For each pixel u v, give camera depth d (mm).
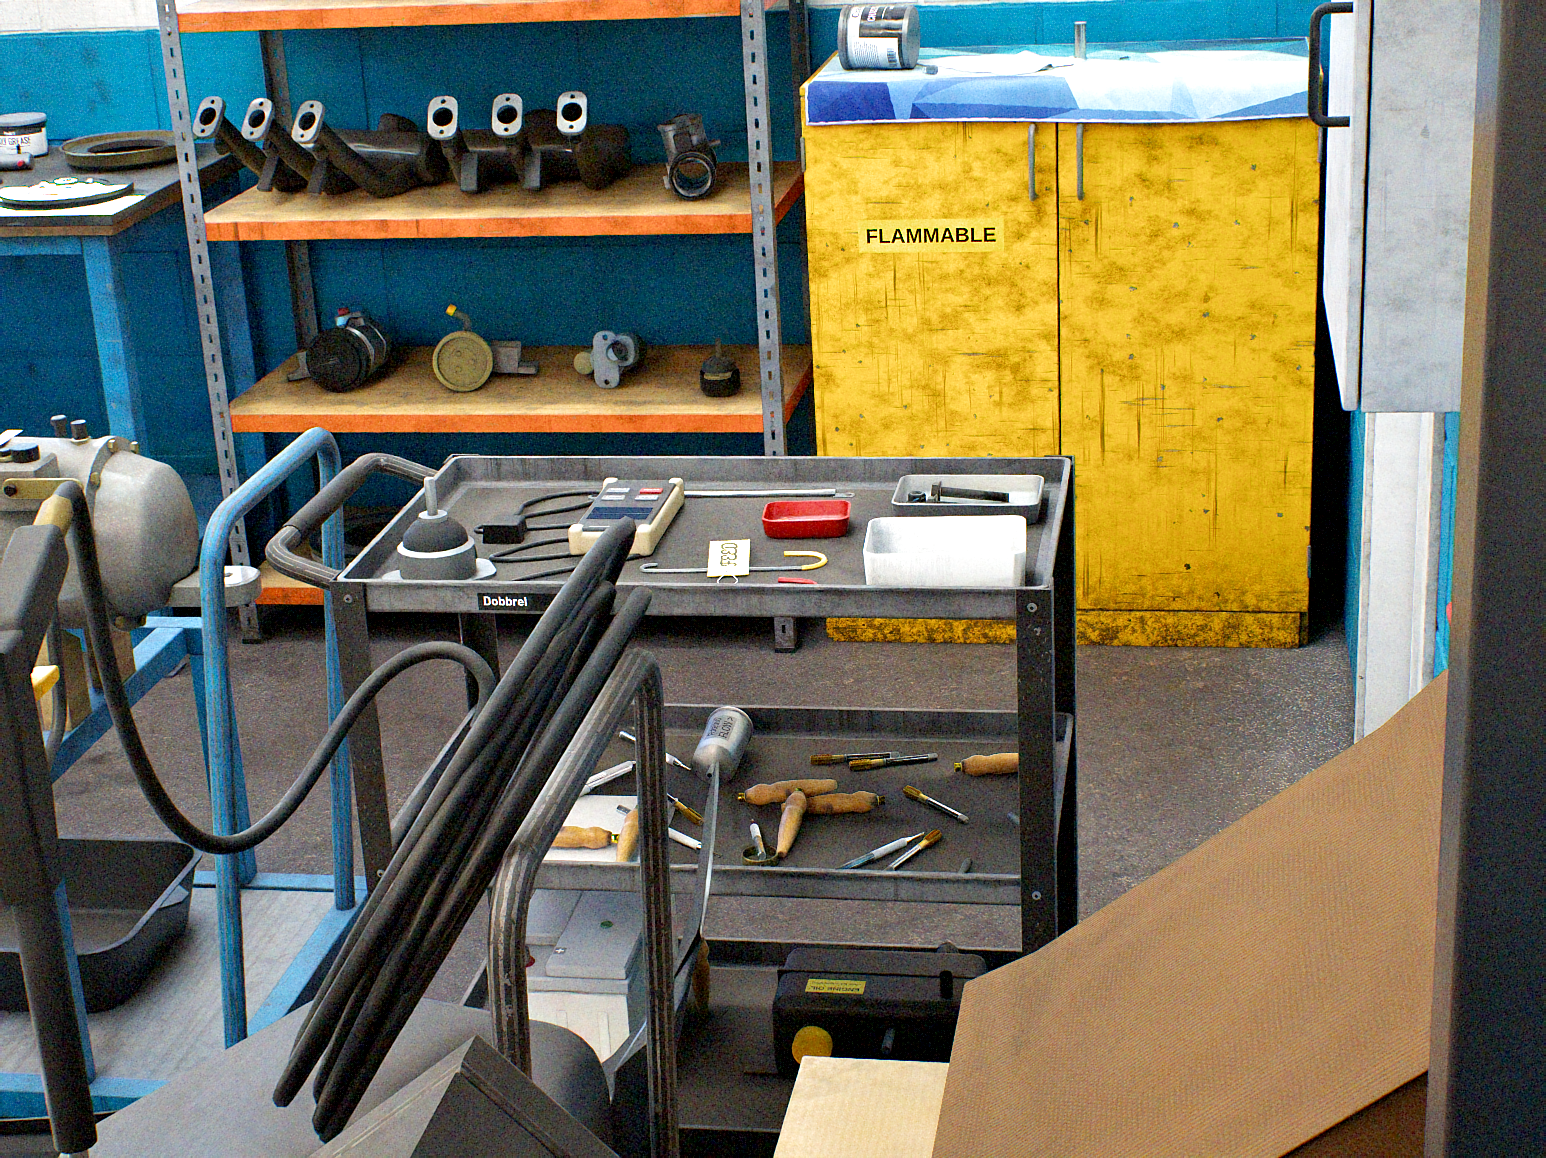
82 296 5161
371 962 1588
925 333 4390
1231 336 4297
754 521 2840
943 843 2766
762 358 4396
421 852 1562
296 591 4725
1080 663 4468
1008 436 4431
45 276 5159
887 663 4516
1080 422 4399
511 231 4395
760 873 2662
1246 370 4314
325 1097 1641
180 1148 1922
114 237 4380
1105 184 4241
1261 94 4129
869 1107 2099
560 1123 410
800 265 4871
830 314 4407
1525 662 1194
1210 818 3842
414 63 4860
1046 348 4361
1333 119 2162
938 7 4650
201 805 4084
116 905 3368
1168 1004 1796
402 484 5187
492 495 2985
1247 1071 1637
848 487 2944
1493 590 1184
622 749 3059
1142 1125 1678
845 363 4435
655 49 4768
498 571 2723
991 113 4213
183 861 3334
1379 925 1677
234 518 2766
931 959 2969
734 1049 3009
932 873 2624
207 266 4516
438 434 5133
